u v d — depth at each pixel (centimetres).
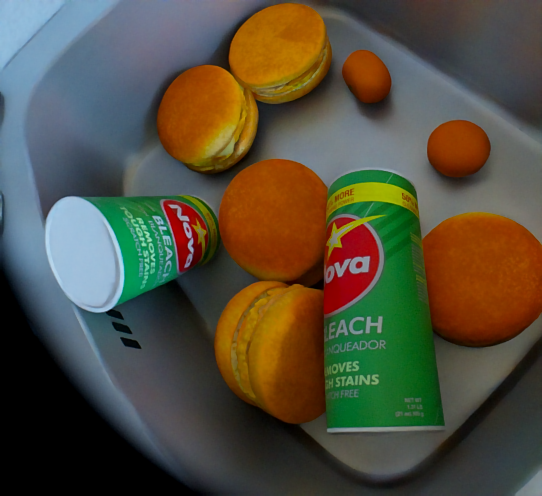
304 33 39.5
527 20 31.6
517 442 15.4
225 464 13.2
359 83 38.3
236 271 31.7
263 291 23.8
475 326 24.7
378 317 20.6
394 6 42.8
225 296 30.2
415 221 27.7
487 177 37.2
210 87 34.7
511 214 35.1
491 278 26.3
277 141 39.6
